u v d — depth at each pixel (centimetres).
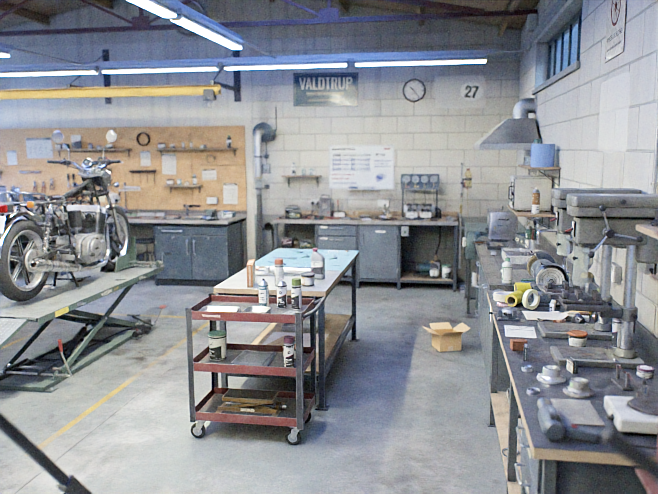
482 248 605.1
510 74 849.2
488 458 387.7
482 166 872.3
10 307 508.1
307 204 920.4
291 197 922.9
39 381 521.9
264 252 941.5
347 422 440.0
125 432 426.6
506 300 383.7
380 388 501.9
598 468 207.8
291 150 913.5
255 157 875.2
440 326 614.1
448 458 388.0
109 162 597.8
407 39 865.0
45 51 954.3
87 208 595.7
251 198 933.0
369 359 571.1
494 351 425.3
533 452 203.9
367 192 903.4
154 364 561.5
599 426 217.9
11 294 497.8
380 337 637.4
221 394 451.2
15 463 385.2
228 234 863.3
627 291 277.2
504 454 341.9
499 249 595.4
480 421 440.2
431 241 898.1
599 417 223.7
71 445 408.3
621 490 207.5
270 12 890.5
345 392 494.1
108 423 440.8
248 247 944.4
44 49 954.1
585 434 205.0
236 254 898.4
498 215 652.5
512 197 583.1
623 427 210.0
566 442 206.3
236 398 419.5
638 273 317.8
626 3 348.7
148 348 606.8
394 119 882.9
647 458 102.0
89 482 362.7
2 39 963.1
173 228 869.9
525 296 372.6
